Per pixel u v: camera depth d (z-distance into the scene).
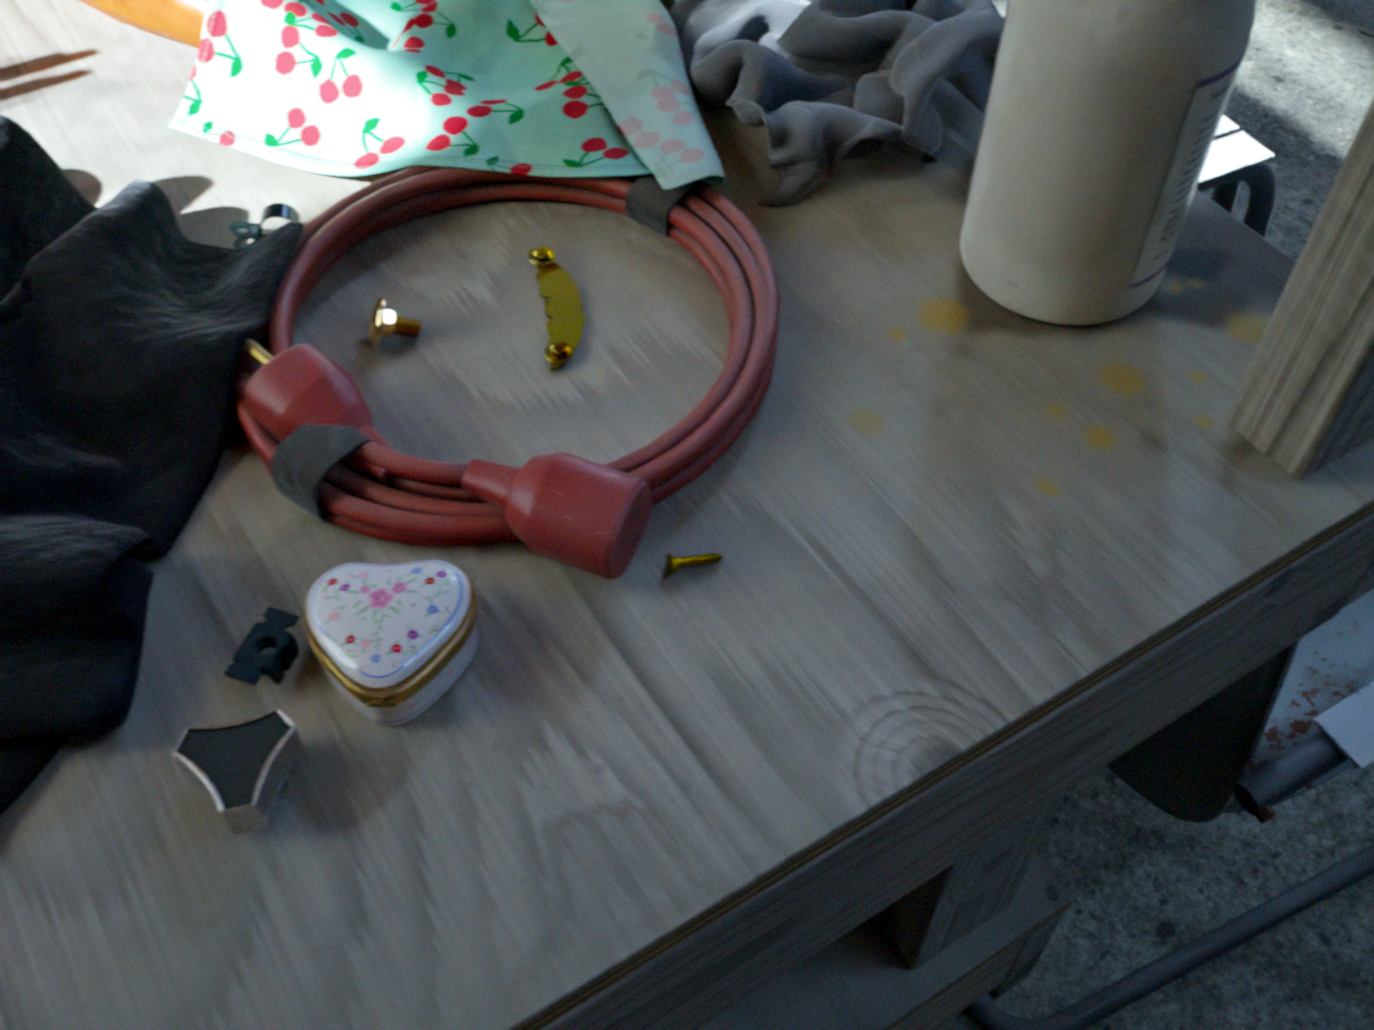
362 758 0.429
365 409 0.489
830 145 0.597
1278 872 1.464
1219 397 0.528
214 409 0.498
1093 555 0.480
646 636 0.458
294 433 0.478
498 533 0.468
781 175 0.603
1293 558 0.488
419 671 0.422
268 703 0.441
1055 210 0.508
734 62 0.616
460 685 0.446
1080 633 0.459
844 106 0.599
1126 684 0.477
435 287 0.566
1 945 0.391
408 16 0.689
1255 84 2.371
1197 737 1.059
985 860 0.833
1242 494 0.497
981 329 0.551
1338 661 1.145
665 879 0.404
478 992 0.383
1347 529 0.502
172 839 0.412
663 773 0.426
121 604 0.447
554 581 0.472
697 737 0.434
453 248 0.581
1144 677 0.484
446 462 0.474
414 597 0.432
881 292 0.565
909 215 0.596
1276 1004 1.376
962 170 0.616
